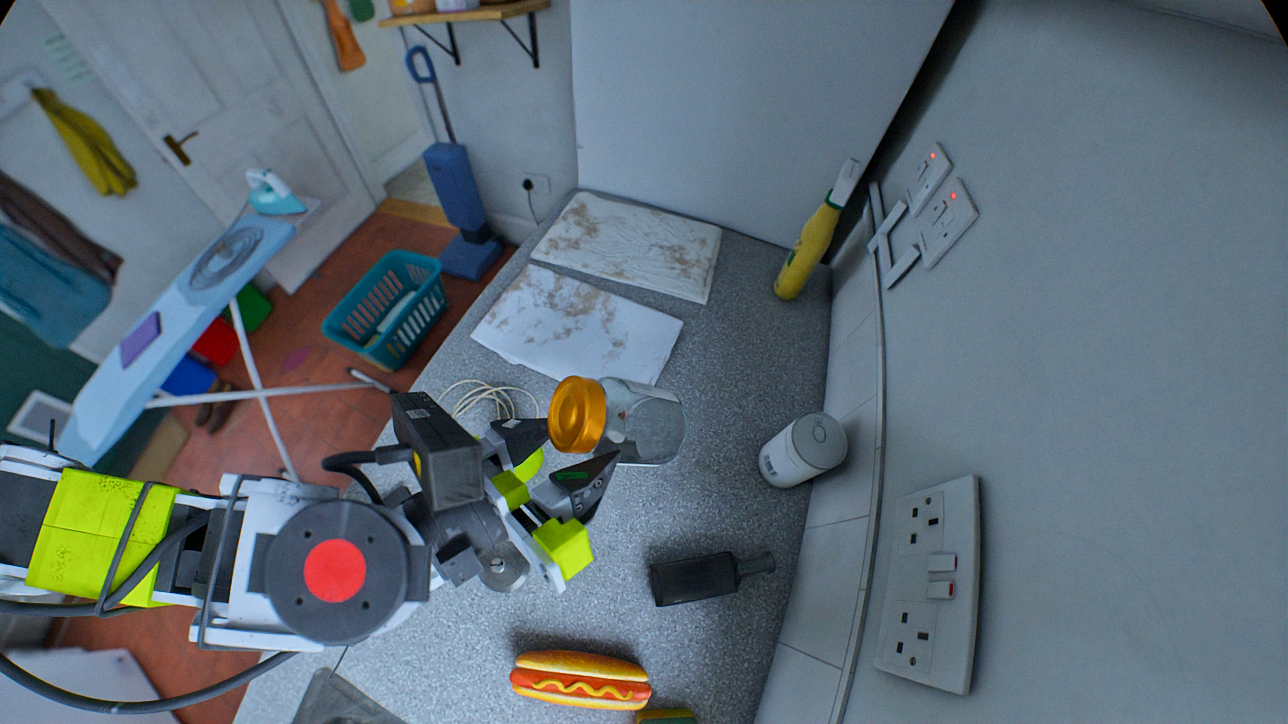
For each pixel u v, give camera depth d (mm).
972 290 257
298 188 1459
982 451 203
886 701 185
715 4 375
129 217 825
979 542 171
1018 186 210
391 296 1698
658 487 449
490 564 364
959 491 200
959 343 261
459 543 180
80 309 712
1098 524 106
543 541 171
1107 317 125
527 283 568
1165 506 77
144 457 1096
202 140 896
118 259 818
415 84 1162
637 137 611
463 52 1022
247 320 1474
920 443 278
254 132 1101
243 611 101
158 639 761
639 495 442
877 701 192
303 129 1335
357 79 1621
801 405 520
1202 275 73
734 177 616
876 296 448
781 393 527
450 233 1955
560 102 1132
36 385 648
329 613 94
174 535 105
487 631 349
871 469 335
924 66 414
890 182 493
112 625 714
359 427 1346
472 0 711
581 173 725
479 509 195
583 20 443
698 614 377
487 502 200
